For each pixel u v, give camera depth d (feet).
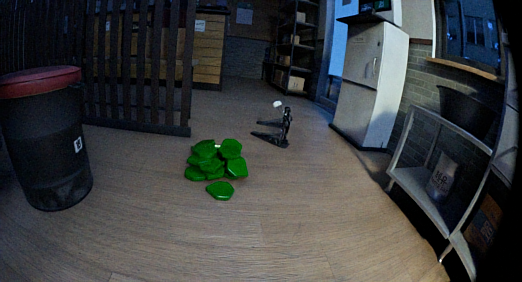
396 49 2.787
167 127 3.736
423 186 1.553
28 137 1.260
